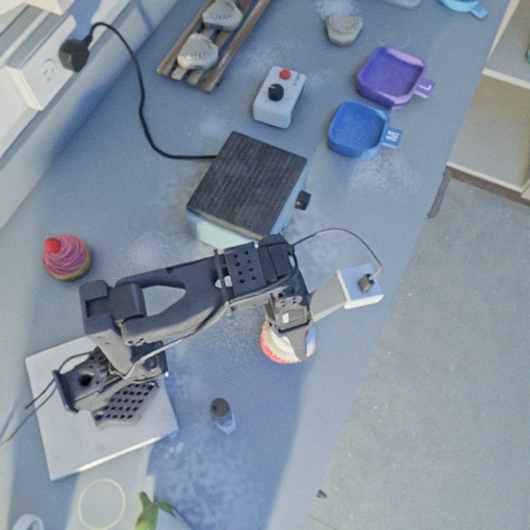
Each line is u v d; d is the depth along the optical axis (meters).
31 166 0.769
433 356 1.586
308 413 0.649
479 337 1.610
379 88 0.863
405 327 1.626
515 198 1.802
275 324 0.521
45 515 0.603
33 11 0.660
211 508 0.605
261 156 0.705
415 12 0.945
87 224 0.766
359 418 1.512
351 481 1.441
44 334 0.696
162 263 0.738
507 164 1.741
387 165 0.805
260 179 0.689
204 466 0.624
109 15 0.827
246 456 0.628
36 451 0.633
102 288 0.440
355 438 1.488
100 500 0.609
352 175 0.798
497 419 1.506
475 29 0.926
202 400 0.657
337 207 0.774
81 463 0.615
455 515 1.402
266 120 0.826
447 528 1.389
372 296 0.474
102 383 0.584
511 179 1.715
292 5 0.957
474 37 0.917
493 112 1.834
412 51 0.905
